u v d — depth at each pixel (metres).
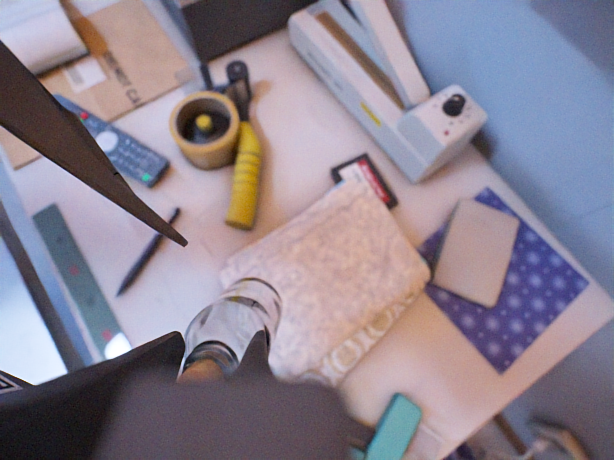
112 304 0.439
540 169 0.460
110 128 0.485
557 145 0.421
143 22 0.566
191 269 0.453
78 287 0.444
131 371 0.104
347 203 0.426
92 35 0.557
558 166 0.435
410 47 0.542
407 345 0.429
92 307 0.437
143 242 0.463
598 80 0.347
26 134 0.095
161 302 0.440
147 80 0.533
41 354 0.405
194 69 0.545
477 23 0.425
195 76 0.536
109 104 0.519
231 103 0.464
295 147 0.507
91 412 0.086
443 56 0.496
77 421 0.081
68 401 0.078
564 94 0.382
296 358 0.377
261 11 0.518
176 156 0.500
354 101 0.492
